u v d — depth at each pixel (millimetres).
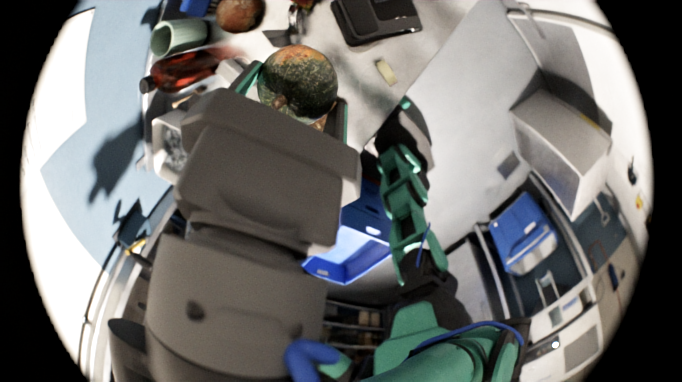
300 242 88
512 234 1422
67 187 128
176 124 387
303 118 159
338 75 398
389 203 899
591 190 518
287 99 147
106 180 280
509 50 851
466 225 1963
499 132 1270
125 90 246
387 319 3286
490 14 725
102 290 234
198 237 69
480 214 1852
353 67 386
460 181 1600
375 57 368
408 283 567
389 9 284
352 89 417
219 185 78
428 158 1293
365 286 2915
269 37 295
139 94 306
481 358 114
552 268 1219
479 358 114
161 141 438
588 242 839
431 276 518
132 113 311
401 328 434
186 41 260
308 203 99
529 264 1476
